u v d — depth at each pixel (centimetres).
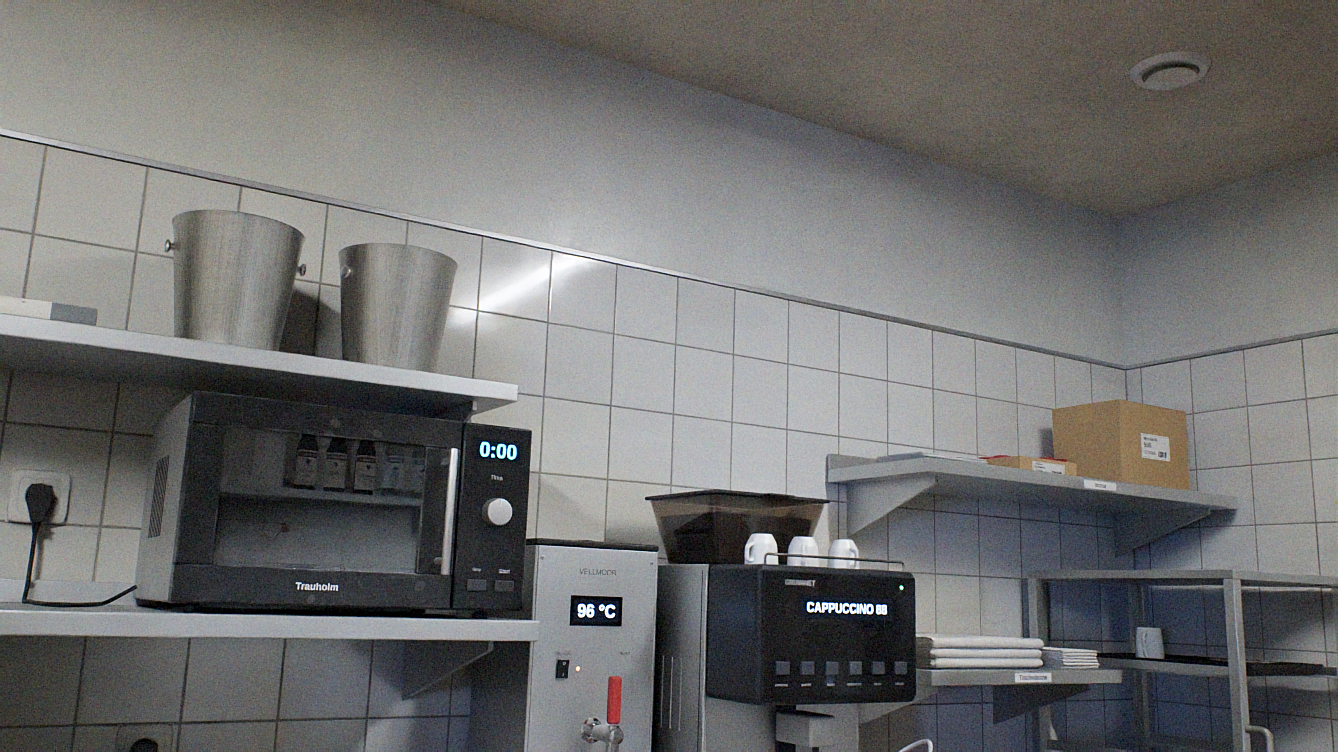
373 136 209.7
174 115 191.4
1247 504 282.1
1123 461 267.7
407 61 215.6
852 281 267.9
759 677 175.3
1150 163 286.0
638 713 192.1
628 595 194.5
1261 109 253.6
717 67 242.7
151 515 168.3
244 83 198.5
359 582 155.5
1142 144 274.7
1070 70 238.5
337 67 208.0
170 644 178.9
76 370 171.2
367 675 194.3
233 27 198.9
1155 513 293.3
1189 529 294.6
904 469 233.0
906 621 192.3
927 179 286.8
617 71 241.1
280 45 202.9
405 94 214.3
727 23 224.0
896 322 273.5
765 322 252.0
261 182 197.4
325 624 151.5
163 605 172.4
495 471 168.5
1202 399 296.3
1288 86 242.3
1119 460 267.9
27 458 172.3
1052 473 246.4
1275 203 286.3
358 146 207.8
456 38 221.9
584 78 236.3
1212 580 248.1
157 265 186.3
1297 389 275.1
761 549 187.3
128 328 182.5
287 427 153.4
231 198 194.2
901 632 191.3
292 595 150.5
